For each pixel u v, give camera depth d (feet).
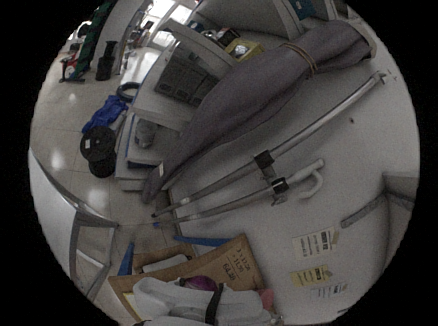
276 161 1.121
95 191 1.567
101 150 1.558
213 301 0.213
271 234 1.032
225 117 0.788
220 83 0.856
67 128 1.010
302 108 0.925
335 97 0.641
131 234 1.805
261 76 0.571
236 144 1.528
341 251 0.404
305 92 0.883
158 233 2.352
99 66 1.782
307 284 0.476
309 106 0.867
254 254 1.116
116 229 1.570
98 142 1.534
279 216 1.014
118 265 0.976
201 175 2.042
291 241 0.851
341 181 0.619
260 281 0.838
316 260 0.570
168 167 1.365
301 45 0.432
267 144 1.210
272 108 0.698
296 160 0.968
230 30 1.080
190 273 0.582
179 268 0.566
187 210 2.365
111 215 1.662
